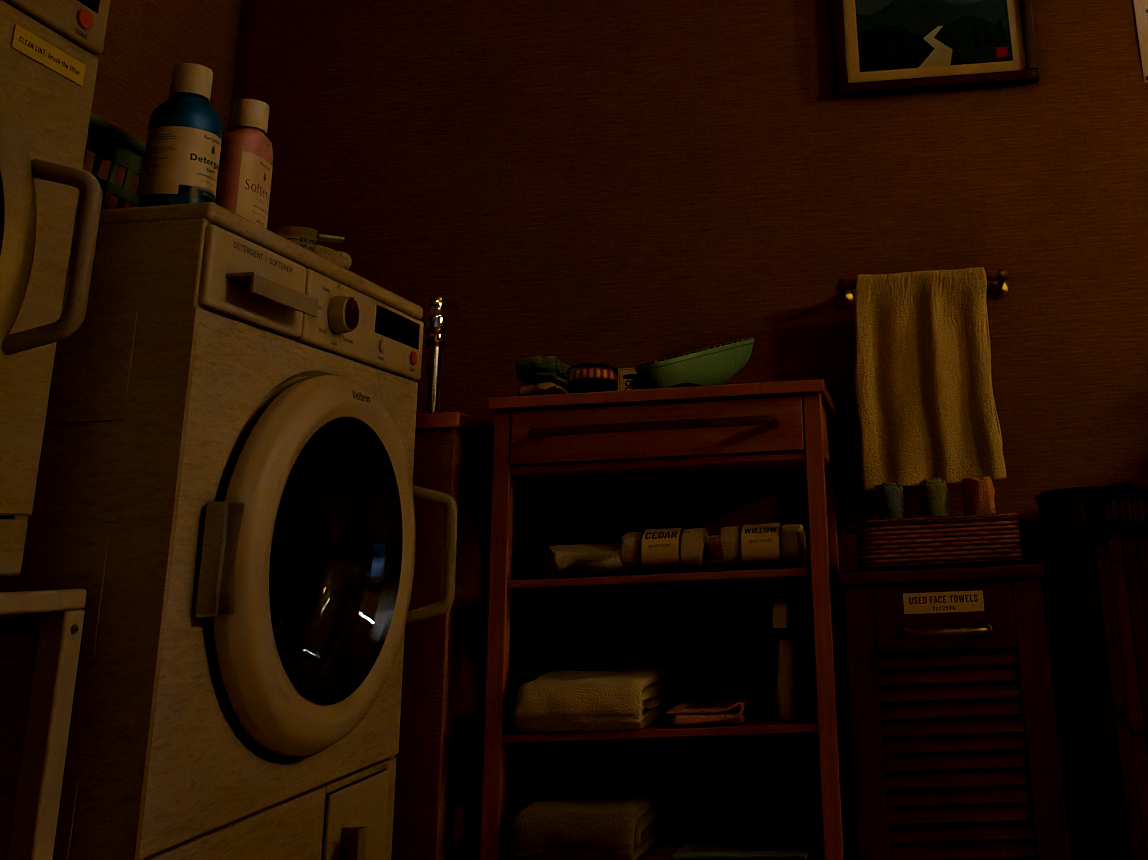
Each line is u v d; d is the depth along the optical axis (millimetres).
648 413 1835
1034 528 2046
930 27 2332
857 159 2277
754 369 2173
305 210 2350
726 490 2113
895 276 2115
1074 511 1733
